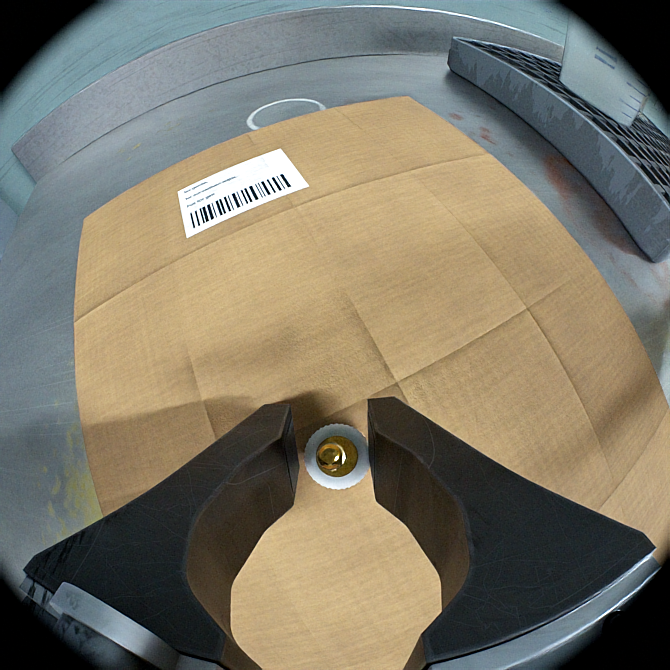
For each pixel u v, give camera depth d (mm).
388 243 141
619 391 102
